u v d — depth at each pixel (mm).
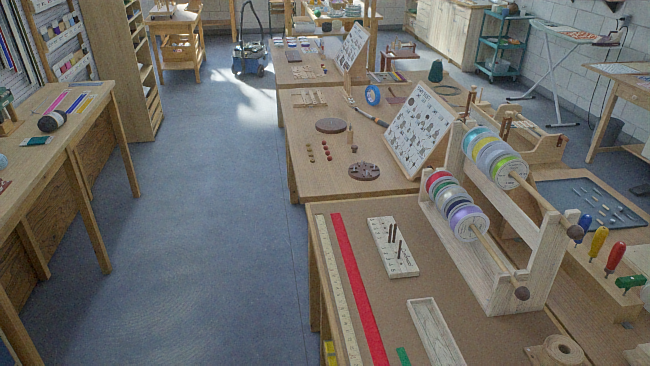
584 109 4536
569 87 4730
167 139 4108
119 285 2466
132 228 2921
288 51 3535
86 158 3302
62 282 2484
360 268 1300
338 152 2037
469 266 1289
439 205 1377
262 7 7719
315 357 2066
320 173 1867
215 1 7549
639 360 1042
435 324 1116
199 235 2860
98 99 2511
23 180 1729
